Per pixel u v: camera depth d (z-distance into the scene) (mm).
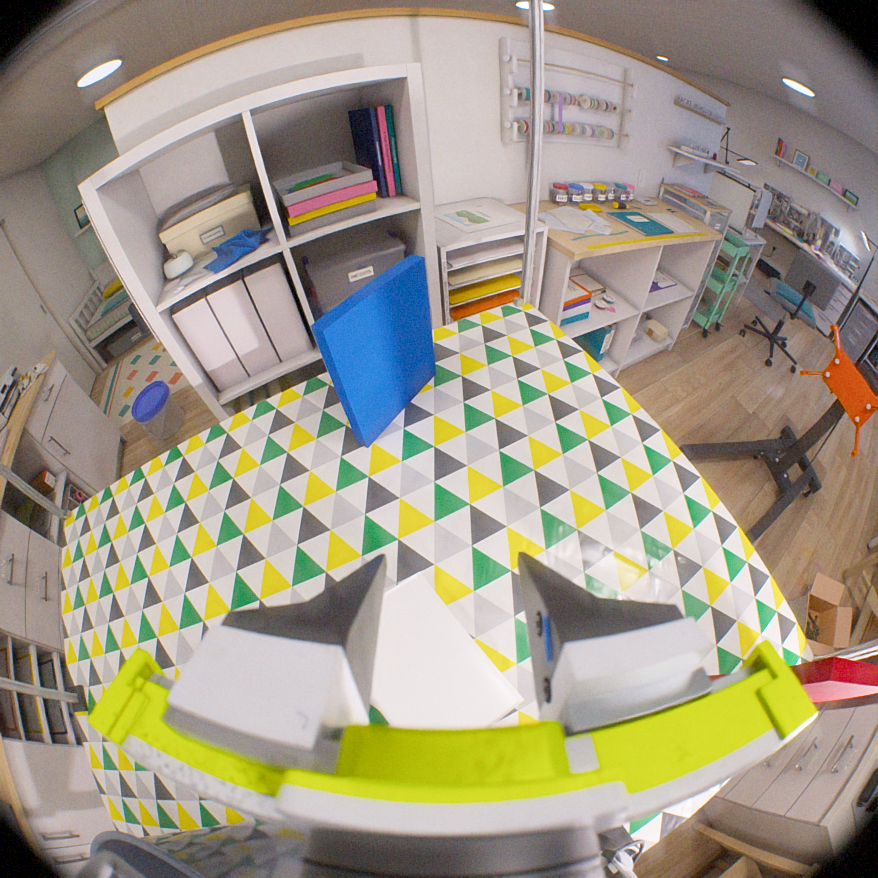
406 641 407
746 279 2053
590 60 740
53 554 853
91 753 247
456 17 541
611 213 1193
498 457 607
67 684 634
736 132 2076
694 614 413
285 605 89
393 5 1293
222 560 522
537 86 403
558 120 915
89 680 350
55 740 383
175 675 396
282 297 825
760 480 1392
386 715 342
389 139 677
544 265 1148
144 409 1680
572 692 61
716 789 221
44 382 1057
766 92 1200
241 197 685
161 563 516
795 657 311
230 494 597
